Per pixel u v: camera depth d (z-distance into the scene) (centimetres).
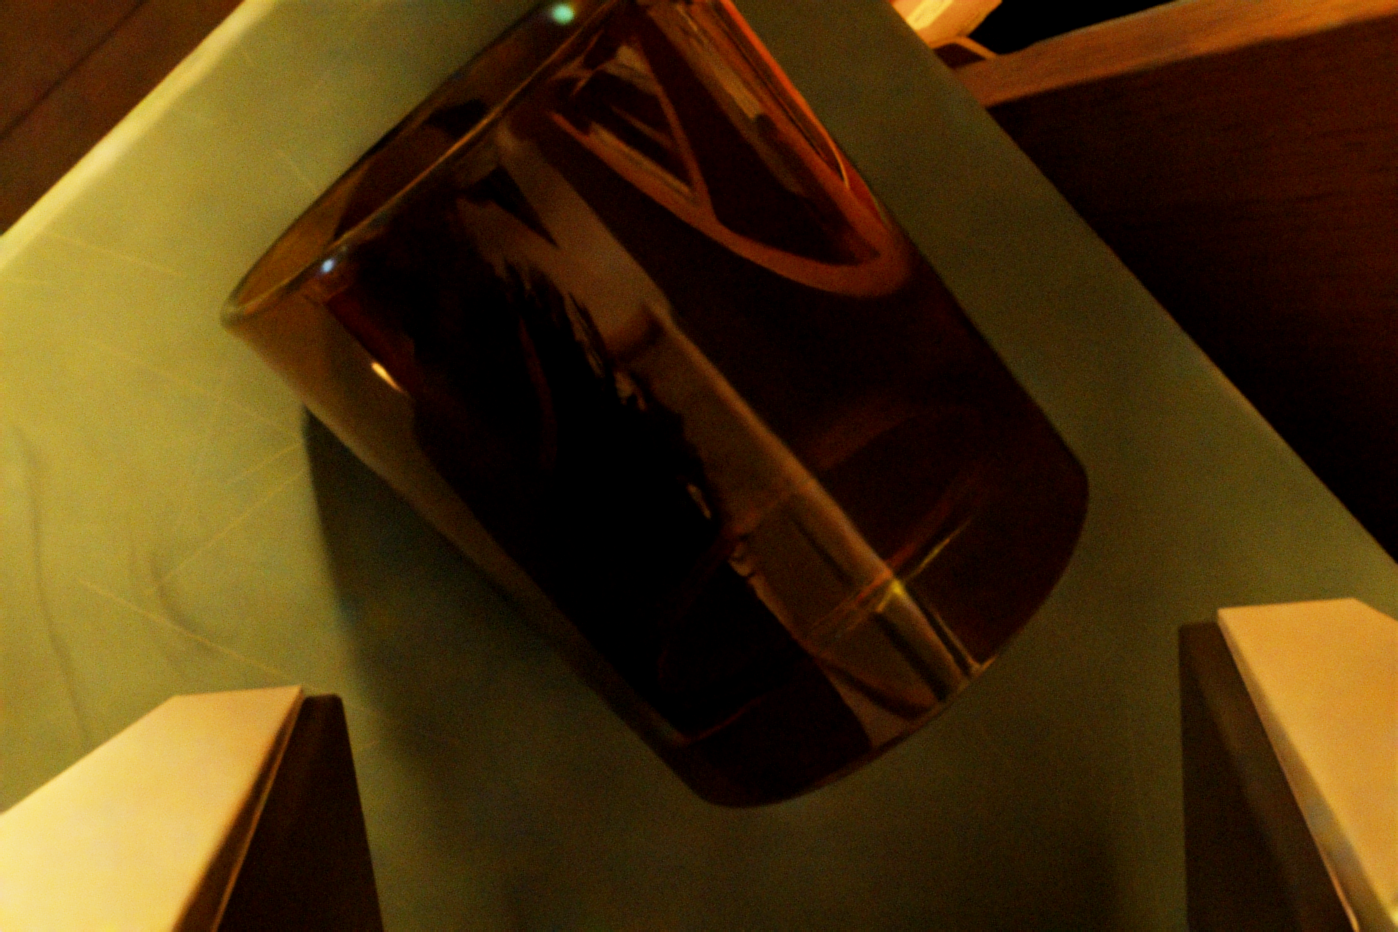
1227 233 45.5
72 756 34.0
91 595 33.9
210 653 34.5
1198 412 39.3
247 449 34.5
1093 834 39.1
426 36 34.9
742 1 36.4
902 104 37.3
